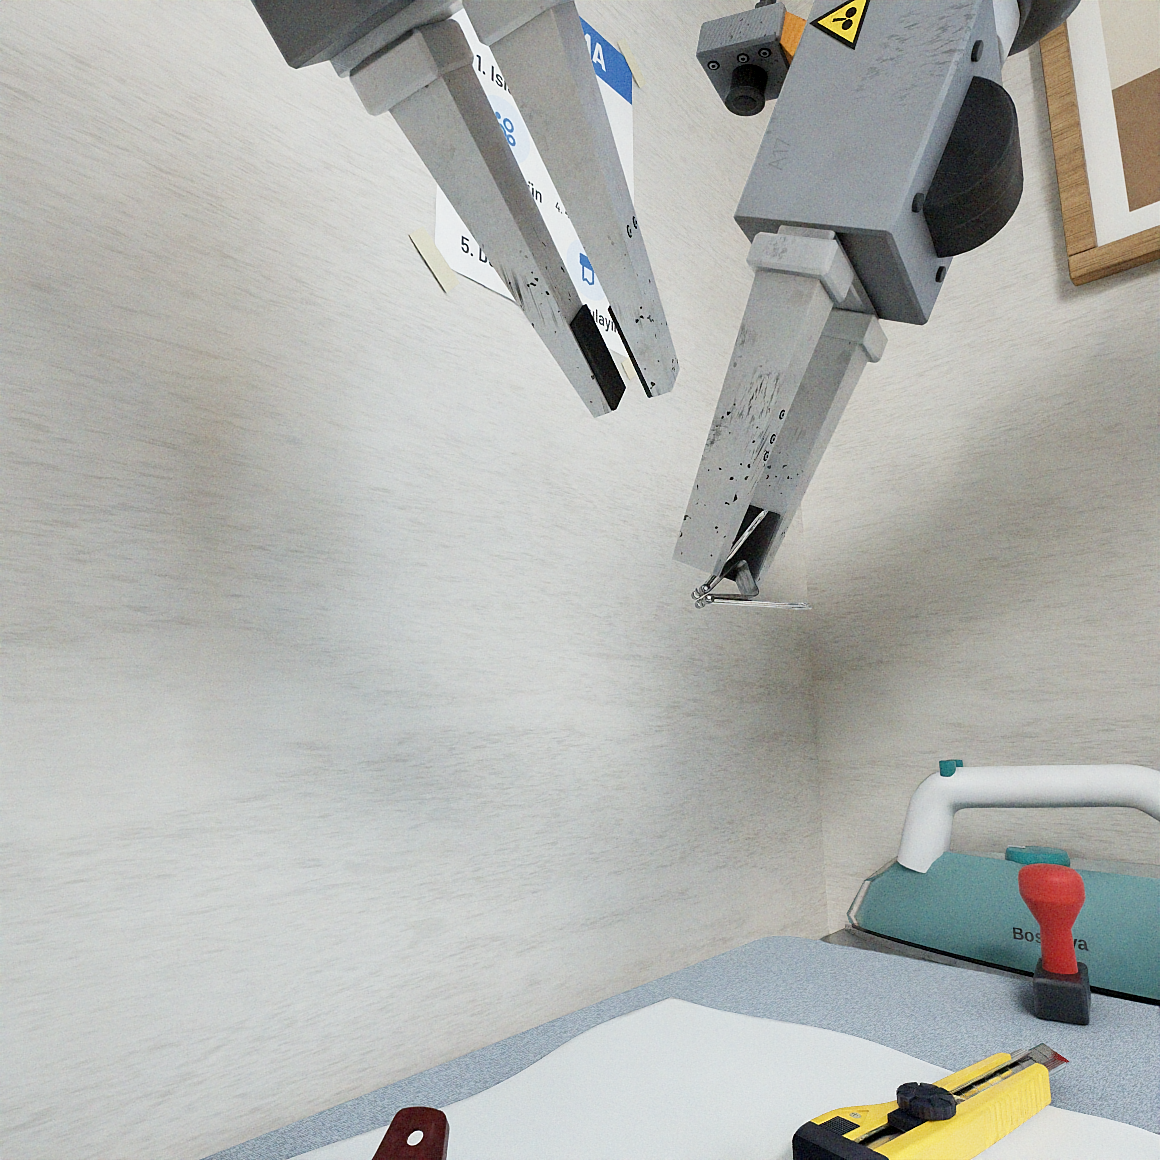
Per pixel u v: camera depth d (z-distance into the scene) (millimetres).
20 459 347
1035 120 744
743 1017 450
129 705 365
